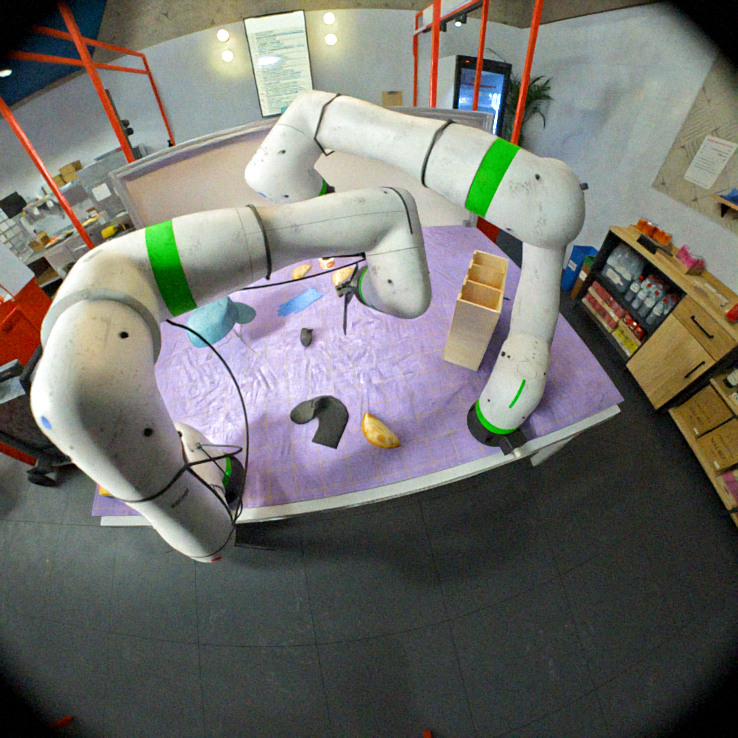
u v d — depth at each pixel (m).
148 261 0.234
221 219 0.274
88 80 1.295
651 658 0.616
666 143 1.011
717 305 0.892
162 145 2.063
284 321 1.043
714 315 0.858
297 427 0.776
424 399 0.812
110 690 0.621
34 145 1.472
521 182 0.273
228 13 1.279
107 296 0.181
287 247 0.331
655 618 0.717
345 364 0.903
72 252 2.143
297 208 0.328
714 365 0.932
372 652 0.851
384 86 2.100
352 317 1.034
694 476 1.094
